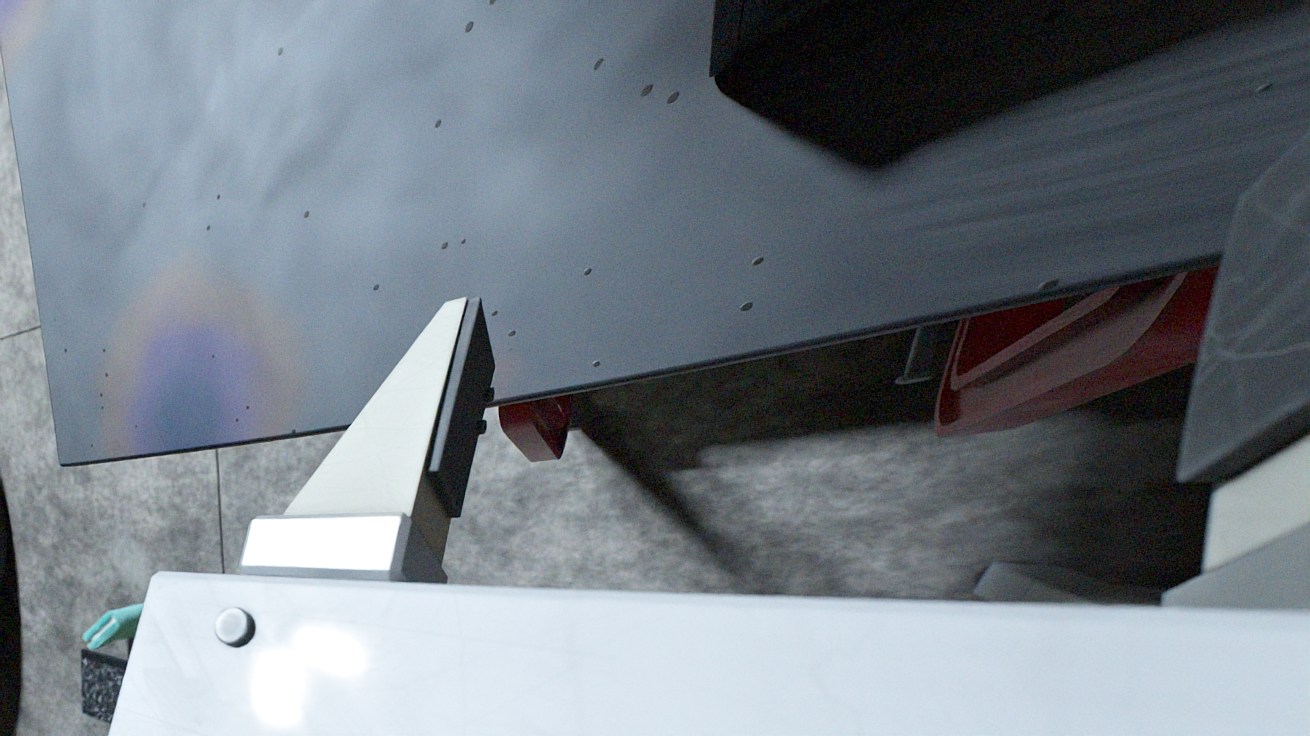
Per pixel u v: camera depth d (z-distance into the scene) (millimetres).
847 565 801
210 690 93
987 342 268
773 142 135
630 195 146
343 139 176
